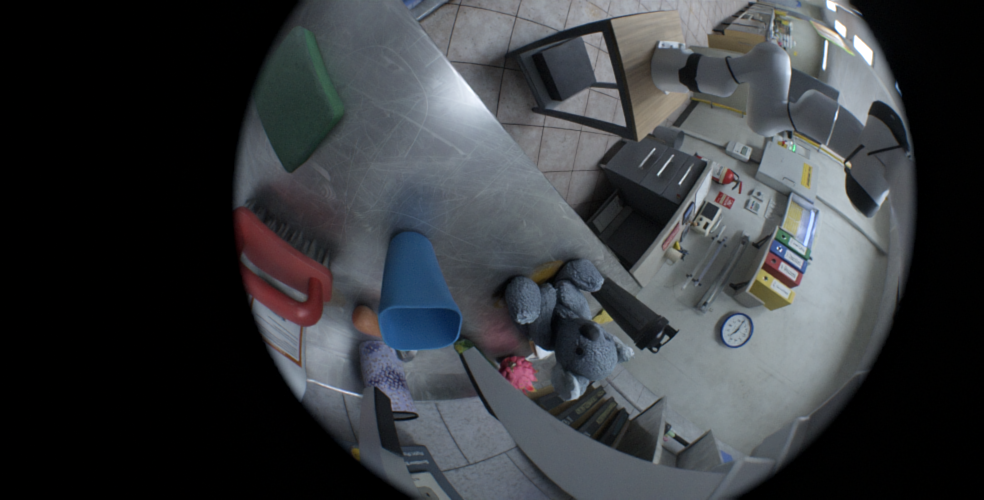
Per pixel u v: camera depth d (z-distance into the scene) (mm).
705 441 264
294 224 57
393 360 151
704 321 1038
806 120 212
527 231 257
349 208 105
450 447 116
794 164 1084
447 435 141
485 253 229
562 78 837
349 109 79
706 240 1338
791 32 2840
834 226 725
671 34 471
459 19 588
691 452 247
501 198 212
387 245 143
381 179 121
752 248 1120
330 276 81
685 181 1150
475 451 139
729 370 747
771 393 445
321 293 65
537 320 271
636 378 996
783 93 253
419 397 177
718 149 1690
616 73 468
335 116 63
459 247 202
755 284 835
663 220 1435
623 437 364
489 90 877
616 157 1509
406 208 147
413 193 147
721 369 781
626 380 894
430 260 138
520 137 1118
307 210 70
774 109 285
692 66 401
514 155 199
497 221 221
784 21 1793
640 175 1324
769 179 1205
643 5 1091
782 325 706
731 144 1580
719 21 1863
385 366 130
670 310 1192
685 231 1295
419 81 110
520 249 264
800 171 1027
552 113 918
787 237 806
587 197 1744
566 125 1274
